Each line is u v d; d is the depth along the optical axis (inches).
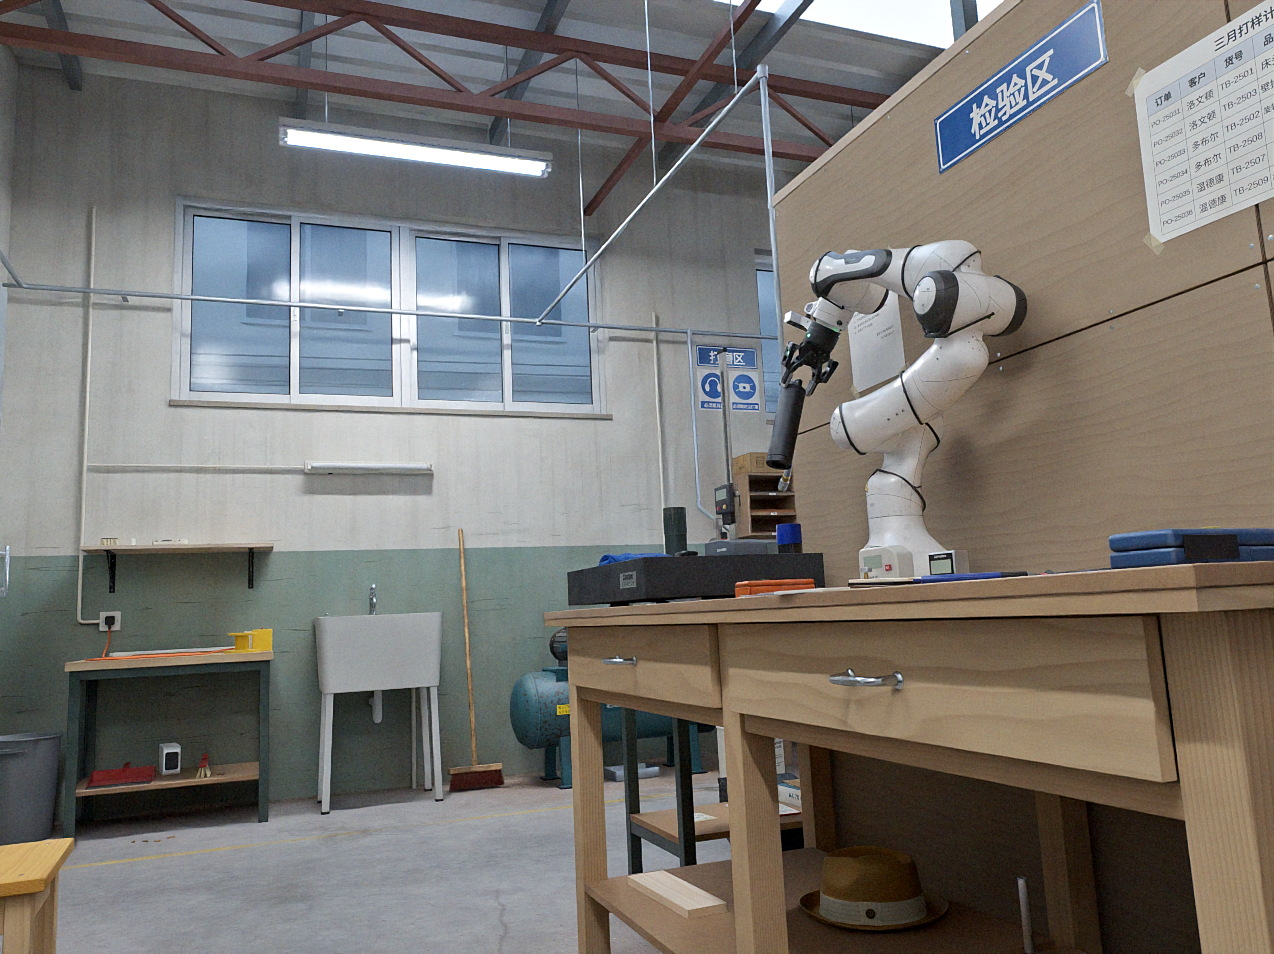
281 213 201.76
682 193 233.49
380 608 193.22
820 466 101.64
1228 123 58.93
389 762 189.35
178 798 175.36
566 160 223.59
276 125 200.63
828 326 88.39
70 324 180.96
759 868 57.98
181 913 111.22
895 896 71.80
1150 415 63.96
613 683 78.22
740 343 232.86
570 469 212.27
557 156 222.91
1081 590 31.97
